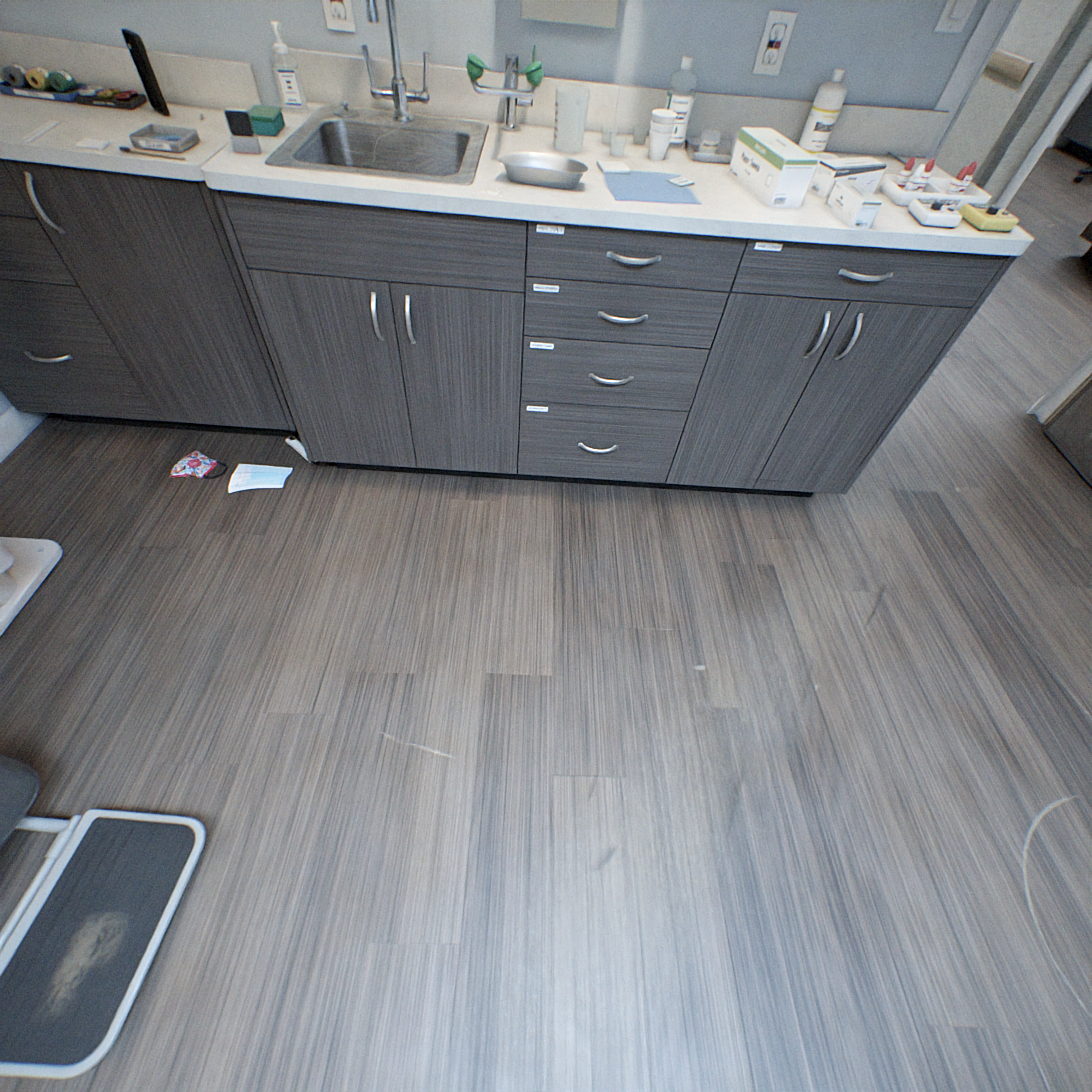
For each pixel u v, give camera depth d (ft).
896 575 5.797
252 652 4.698
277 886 3.653
